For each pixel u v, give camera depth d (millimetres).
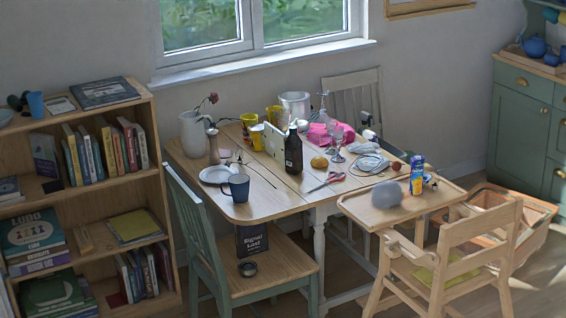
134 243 2993
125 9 2902
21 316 3051
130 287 3114
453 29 3851
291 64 3420
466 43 3941
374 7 3530
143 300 3160
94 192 3124
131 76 3035
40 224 2878
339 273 3440
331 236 3451
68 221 3112
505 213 2229
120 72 3002
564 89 3450
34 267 2794
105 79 2949
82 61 2896
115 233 3053
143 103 2881
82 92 2804
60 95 2843
